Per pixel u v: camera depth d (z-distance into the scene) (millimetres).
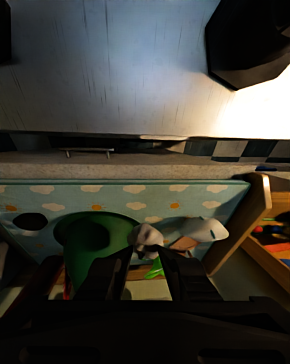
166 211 276
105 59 230
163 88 259
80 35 212
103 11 199
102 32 211
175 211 278
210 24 208
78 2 193
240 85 257
